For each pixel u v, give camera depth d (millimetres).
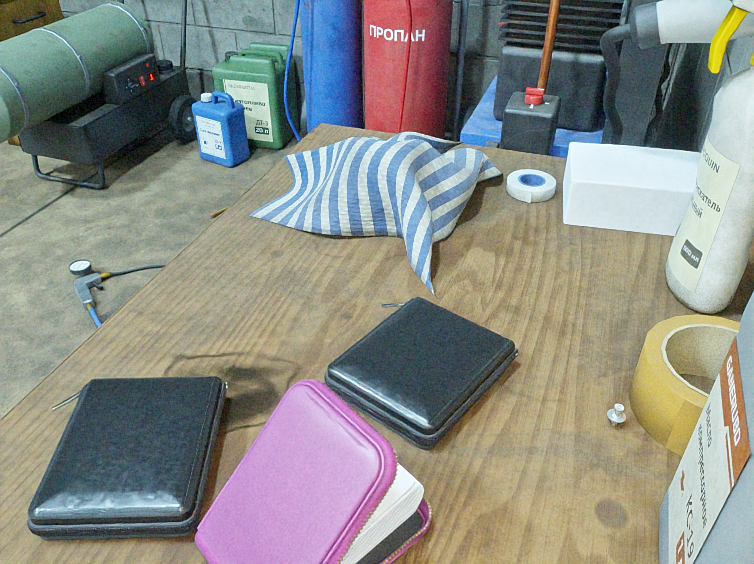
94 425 425
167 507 378
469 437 450
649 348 452
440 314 517
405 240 615
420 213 601
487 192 733
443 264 619
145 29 2621
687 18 585
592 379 495
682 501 346
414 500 382
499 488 417
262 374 500
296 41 2810
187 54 3033
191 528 384
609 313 559
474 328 504
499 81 1403
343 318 554
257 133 2800
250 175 2638
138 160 2751
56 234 2280
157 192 2525
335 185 649
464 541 387
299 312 561
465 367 469
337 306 568
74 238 2259
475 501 409
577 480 422
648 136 1340
